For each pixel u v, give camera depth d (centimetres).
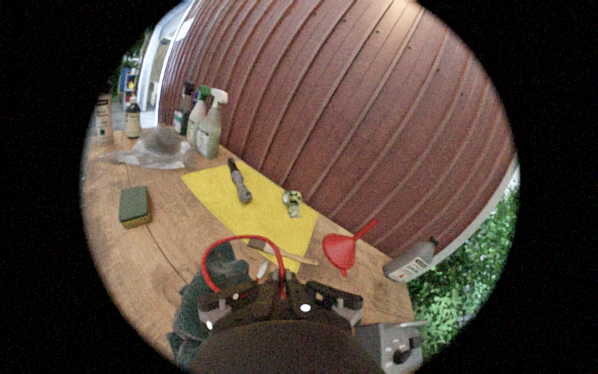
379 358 6.3
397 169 36.8
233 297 6.5
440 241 36.6
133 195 12.4
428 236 38.8
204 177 32.3
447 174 27.9
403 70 23.3
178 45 42.2
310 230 37.6
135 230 10.9
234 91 46.4
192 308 7.2
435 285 64.9
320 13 21.3
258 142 52.0
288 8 21.8
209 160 40.3
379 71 26.8
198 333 5.4
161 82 63.7
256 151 54.0
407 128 30.7
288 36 29.7
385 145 35.1
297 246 30.0
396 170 37.0
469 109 16.2
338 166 44.3
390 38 19.1
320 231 39.6
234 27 31.0
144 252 10.1
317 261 27.7
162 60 149.5
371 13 15.5
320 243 34.8
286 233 32.1
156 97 223.8
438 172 30.5
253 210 33.0
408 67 22.0
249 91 44.3
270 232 29.8
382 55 23.7
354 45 25.3
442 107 22.2
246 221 28.8
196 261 15.5
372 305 21.7
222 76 45.1
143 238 11.4
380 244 49.1
